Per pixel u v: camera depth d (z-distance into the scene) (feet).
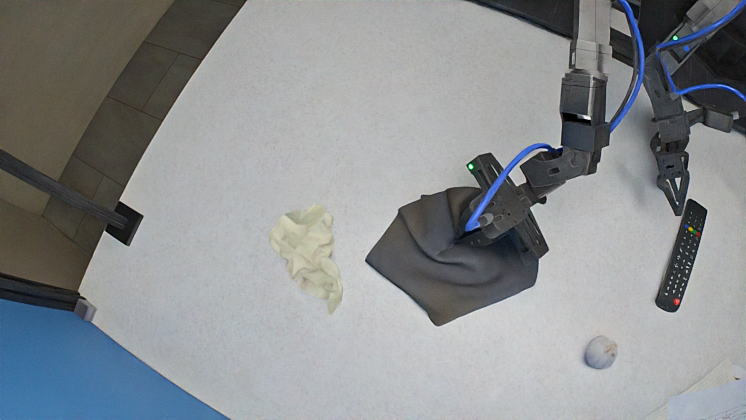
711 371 1.770
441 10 2.518
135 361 1.919
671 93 1.622
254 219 2.184
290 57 2.457
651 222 2.090
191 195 2.236
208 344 2.008
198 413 1.745
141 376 1.776
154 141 2.345
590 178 2.175
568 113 1.550
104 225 4.897
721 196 2.108
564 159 1.552
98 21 4.685
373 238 2.133
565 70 2.370
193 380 1.955
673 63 1.597
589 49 1.454
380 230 2.143
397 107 2.330
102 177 5.093
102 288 2.103
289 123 2.330
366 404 1.907
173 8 5.877
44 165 4.766
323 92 2.376
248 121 2.346
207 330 2.029
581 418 1.825
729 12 1.263
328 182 2.224
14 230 3.376
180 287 2.095
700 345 1.874
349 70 2.410
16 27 3.434
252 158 2.281
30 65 3.901
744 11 1.833
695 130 2.237
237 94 2.401
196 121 2.365
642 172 2.173
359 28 2.496
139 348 2.005
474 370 1.932
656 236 2.067
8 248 2.757
